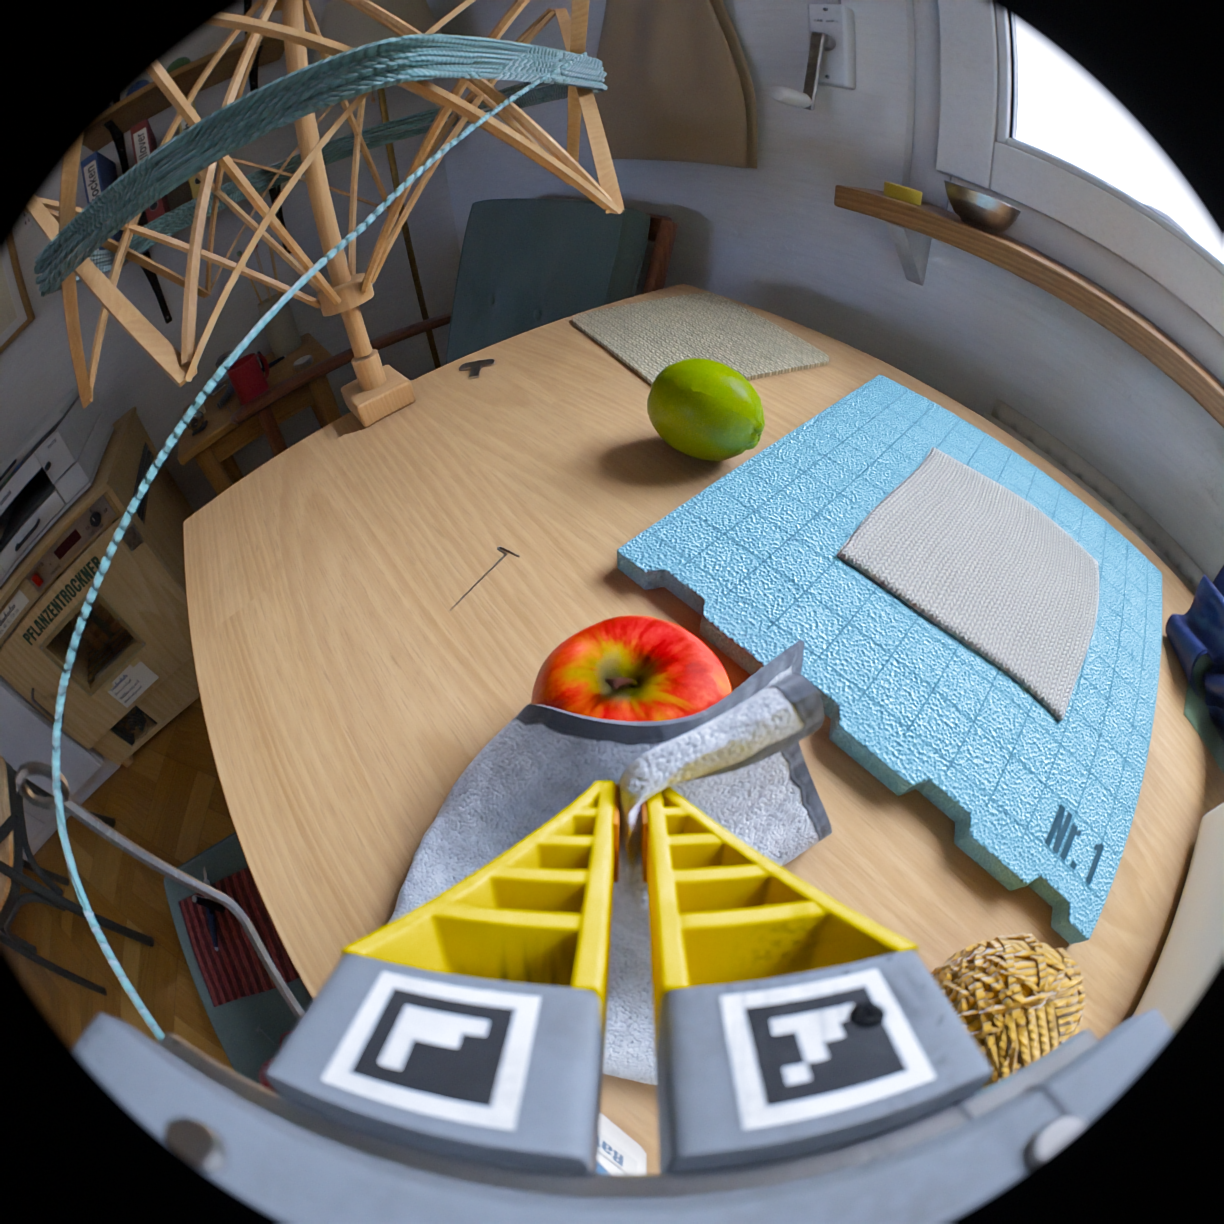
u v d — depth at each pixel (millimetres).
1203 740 148
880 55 266
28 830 581
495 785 157
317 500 315
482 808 160
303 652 236
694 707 150
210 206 250
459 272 926
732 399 262
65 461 508
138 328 120
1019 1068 55
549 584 255
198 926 417
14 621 491
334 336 1239
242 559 285
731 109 439
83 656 897
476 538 278
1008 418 452
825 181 481
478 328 911
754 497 267
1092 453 407
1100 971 98
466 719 212
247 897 459
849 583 228
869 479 275
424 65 101
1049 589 215
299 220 914
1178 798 135
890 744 178
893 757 175
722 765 96
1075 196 229
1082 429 405
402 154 960
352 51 77
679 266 789
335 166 862
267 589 266
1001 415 457
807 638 211
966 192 282
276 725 210
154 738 967
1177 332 221
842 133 404
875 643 207
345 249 1075
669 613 241
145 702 886
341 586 263
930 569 228
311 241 986
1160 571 236
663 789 100
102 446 674
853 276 559
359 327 327
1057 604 208
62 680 57
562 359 411
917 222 336
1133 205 169
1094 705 172
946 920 141
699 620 237
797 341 419
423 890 153
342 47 77
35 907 509
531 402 367
